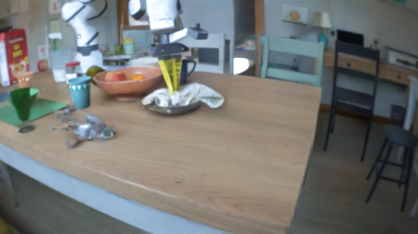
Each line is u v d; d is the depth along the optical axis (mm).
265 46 1646
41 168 767
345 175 1784
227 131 704
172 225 563
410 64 1918
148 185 508
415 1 1797
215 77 1224
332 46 2666
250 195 464
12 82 1389
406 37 2066
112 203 640
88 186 666
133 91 925
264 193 465
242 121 759
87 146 661
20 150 721
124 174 544
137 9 830
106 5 1392
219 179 514
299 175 505
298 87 1070
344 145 2202
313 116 777
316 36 2728
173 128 735
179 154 608
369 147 2128
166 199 486
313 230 1348
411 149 1222
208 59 4405
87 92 903
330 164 1942
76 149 649
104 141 682
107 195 638
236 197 462
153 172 547
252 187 484
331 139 2325
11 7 4794
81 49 1433
